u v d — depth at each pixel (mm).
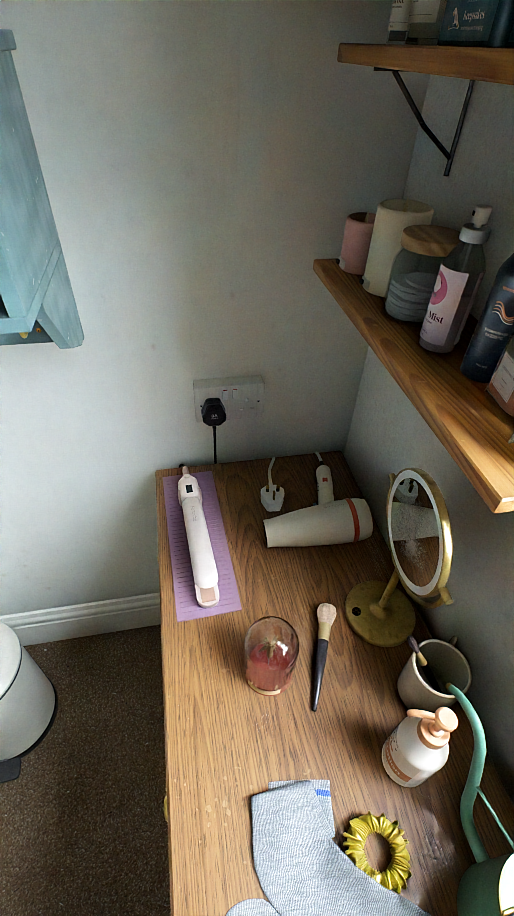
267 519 854
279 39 579
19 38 536
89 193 656
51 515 1101
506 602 595
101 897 1042
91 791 1187
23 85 565
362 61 499
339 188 714
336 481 1005
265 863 530
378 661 714
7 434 916
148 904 1035
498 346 443
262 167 674
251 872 529
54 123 595
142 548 1258
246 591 798
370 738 635
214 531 889
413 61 405
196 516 840
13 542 1143
